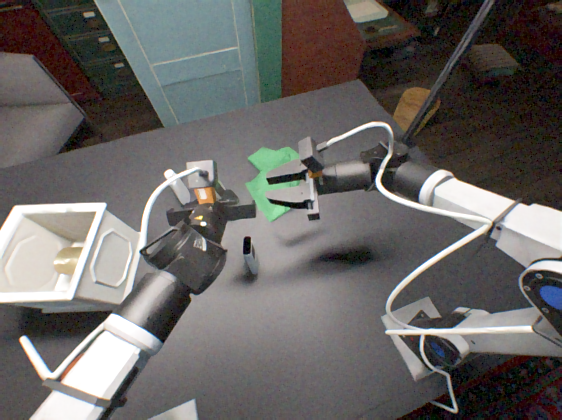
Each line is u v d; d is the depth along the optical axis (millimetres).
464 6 3081
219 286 627
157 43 980
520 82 2323
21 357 554
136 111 2164
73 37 1781
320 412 502
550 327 264
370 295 614
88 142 1985
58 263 575
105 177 801
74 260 579
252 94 1322
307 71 1314
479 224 291
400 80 2353
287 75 1291
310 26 1121
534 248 243
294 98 988
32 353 228
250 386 525
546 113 2112
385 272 642
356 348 558
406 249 672
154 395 518
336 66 1352
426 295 613
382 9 1488
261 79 1236
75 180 795
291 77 1310
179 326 583
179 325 584
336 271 644
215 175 376
